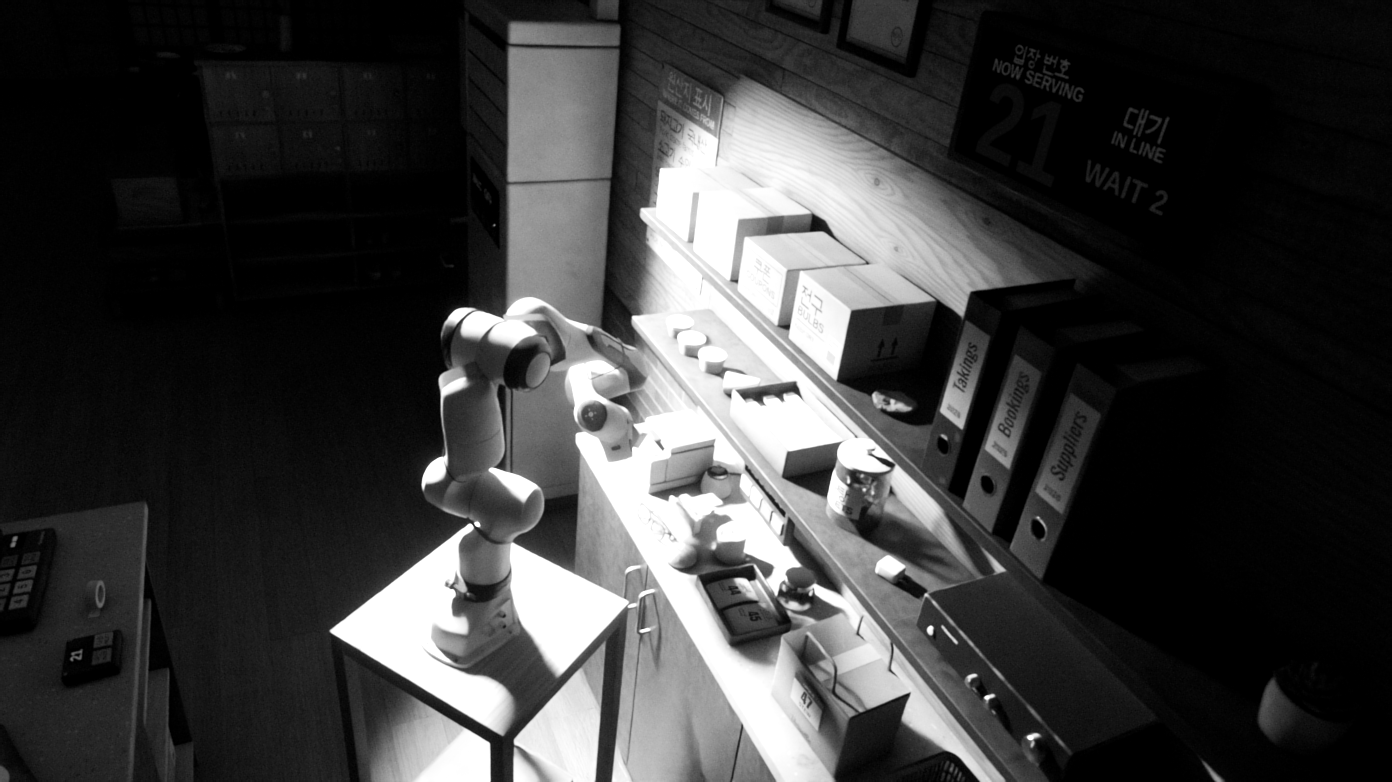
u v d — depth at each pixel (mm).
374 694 2847
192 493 3556
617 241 3191
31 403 3943
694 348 2286
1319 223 1087
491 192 3107
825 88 1959
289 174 4589
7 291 4750
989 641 1436
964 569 1712
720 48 2346
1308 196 1094
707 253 2045
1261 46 1120
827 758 1704
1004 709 1377
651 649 2286
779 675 1809
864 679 1696
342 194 5050
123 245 4775
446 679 1869
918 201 1704
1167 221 1206
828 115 1961
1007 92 1426
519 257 3070
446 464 1773
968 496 1353
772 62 2133
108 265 5121
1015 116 1418
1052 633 1466
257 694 2799
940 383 1687
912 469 1449
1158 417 1160
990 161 1479
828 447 1906
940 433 1391
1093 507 1200
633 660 2427
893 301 1631
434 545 3457
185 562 3238
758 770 1811
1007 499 1288
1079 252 1393
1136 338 1239
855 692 1667
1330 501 1099
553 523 3641
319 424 4039
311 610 3112
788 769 1711
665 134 2702
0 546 1931
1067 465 1172
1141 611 1208
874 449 1729
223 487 3607
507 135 2847
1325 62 1058
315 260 5227
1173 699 1080
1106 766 1334
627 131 2978
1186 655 1146
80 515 2085
